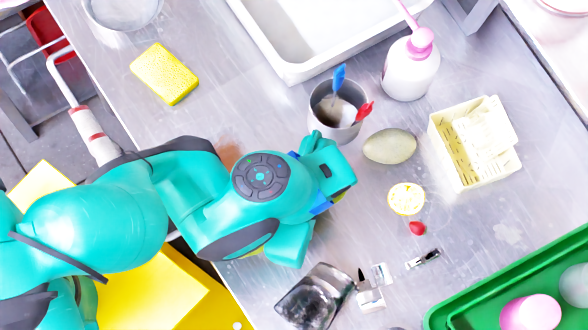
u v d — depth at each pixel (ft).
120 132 9.872
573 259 6.966
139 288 7.048
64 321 5.794
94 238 4.848
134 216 5.035
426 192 7.050
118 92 7.131
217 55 7.185
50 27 9.069
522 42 7.237
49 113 9.454
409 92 6.944
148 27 7.211
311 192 5.970
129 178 5.287
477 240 7.001
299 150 6.330
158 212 5.198
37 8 9.293
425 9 7.266
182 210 5.824
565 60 4.825
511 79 7.191
